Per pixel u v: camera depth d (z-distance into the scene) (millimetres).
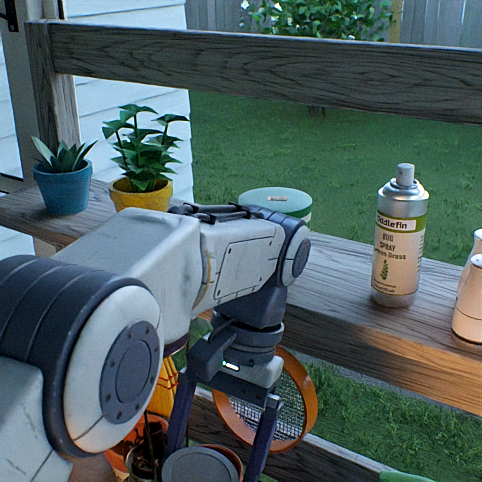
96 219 987
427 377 865
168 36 909
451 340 671
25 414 280
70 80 1095
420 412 2617
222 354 554
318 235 921
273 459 1093
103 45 984
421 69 728
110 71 994
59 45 1037
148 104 2696
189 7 9552
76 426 300
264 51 832
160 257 368
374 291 739
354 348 916
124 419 327
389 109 765
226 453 1033
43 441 294
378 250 715
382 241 706
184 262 394
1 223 1019
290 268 578
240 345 596
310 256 859
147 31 927
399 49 734
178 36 900
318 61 795
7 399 280
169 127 2839
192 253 399
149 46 935
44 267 332
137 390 333
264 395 607
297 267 586
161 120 893
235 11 9139
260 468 631
